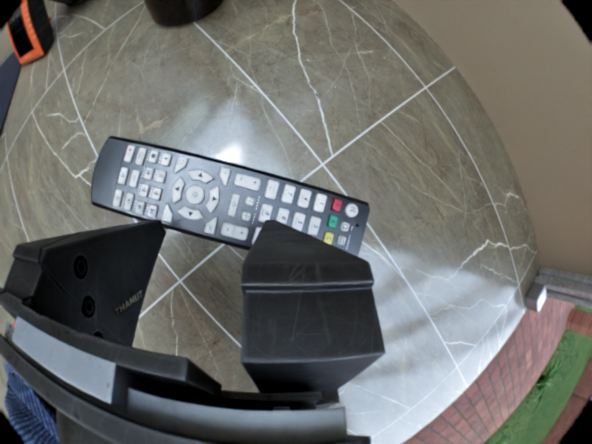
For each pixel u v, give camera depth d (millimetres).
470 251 202
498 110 184
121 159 141
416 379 200
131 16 153
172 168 148
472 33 142
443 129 195
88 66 150
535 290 212
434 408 208
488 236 206
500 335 218
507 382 1308
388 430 201
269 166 177
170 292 170
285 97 177
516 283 218
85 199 158
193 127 169
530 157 176
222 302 175
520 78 129
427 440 1189
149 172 143
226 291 175
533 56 95
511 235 212
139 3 153
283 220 160
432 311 198
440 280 198
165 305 170
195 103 168
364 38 184
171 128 167
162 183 149
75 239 64
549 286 192
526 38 87
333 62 181
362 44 184
